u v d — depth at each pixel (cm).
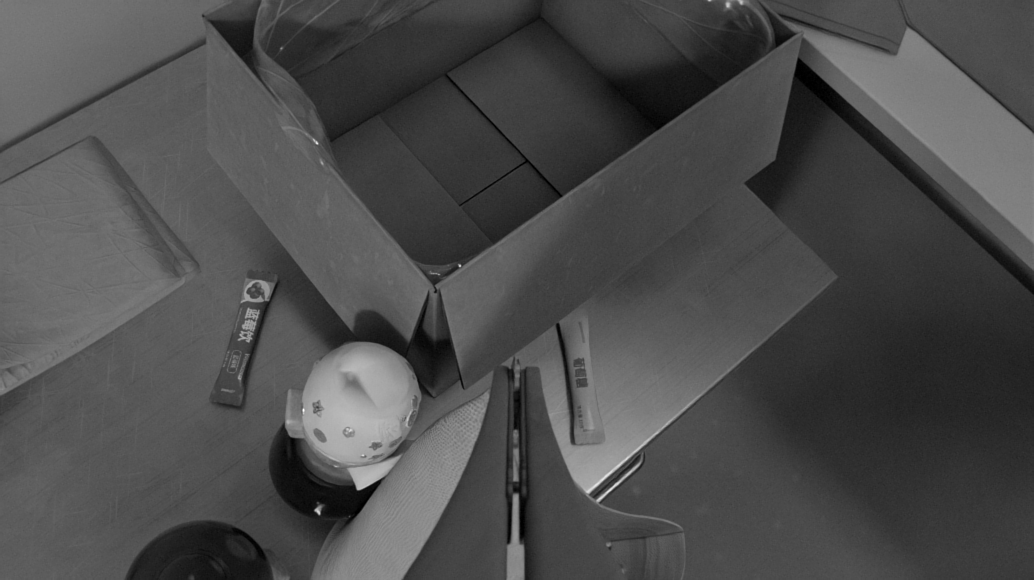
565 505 15.5
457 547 14.4
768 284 76.4
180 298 70.6
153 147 76.4
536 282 56.6
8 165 74.2
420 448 31.0
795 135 183.9
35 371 66.8
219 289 71.3
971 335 167.4
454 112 80.5
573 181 78.0
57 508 62.7
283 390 68.2
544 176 77.9
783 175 179.1
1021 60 90.4
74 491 63.4
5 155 74.6
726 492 149.6
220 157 64.9
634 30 75.2
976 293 171.6
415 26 73.0
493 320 56.0
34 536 61.8
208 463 65.2
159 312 69.9
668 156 58.0
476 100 80.8
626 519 38.5
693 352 72.9
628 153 54.4
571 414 69.6
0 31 71.4
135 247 71.5
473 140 79.4
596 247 59.1
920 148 85.7
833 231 174.5
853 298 168.3
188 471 64.8
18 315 67.5
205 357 68.7
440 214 75.2
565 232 55.0
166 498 63.8
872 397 159.8
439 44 77.6
